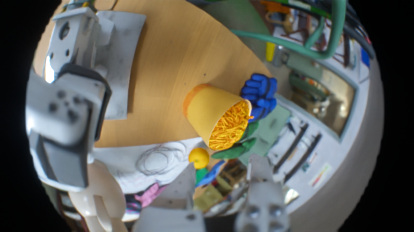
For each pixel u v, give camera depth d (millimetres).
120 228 65
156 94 190
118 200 111
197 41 184
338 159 752
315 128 1218
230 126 181
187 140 311
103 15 61
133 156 216
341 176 480
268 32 1540
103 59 95
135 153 216
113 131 162
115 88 126
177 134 274
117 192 123
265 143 1489
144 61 148
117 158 188
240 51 264
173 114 237
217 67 246
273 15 1320
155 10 111
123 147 189
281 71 2863
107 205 82
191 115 211
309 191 1033
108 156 170
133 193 276
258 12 1150
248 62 308
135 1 83
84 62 66
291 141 1522
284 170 1529
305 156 1262
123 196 135
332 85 1707
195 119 200
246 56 289
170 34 149
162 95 199
